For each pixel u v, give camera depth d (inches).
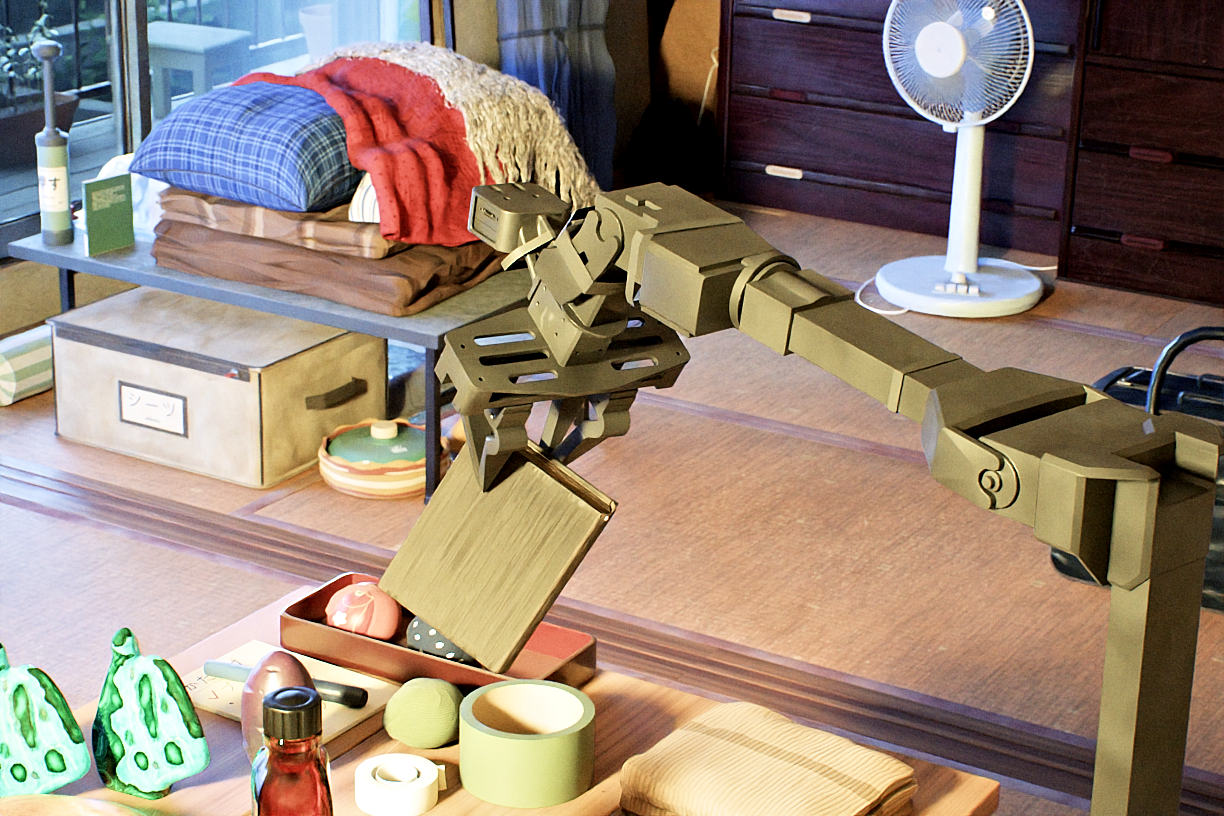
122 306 169.69
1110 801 45.08
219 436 161.73
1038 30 212.30
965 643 141.47
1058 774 127.06
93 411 166.97
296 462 163.43
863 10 220.31
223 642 74.67
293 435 162.45
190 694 70.99
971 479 44.41
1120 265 207.84
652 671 137.10
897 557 153.08
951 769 67.97
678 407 178.18
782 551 153.60
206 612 143.44
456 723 68.26
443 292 158.04
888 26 198.95
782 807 62.56
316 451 164.95
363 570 149.46
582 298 54.22
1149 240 204.90
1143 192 204.95
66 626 141.33
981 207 218.61
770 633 142.17
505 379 54.32
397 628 74.21
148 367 163.38
